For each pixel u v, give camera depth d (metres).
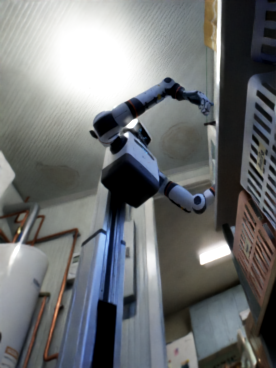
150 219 2.130
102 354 0.688
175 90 0.889
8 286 1.275
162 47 1.922
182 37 1.937
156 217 2.944
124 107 0.790
